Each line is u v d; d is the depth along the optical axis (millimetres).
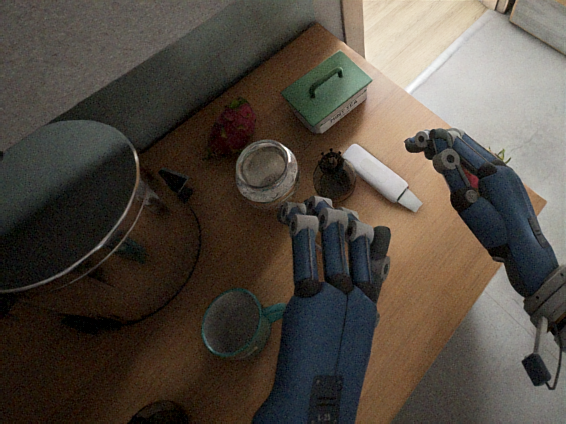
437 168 688
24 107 350
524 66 2179
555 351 1546
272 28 1043
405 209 887
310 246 549
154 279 722
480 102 2067
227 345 759
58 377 743
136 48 392
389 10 2370
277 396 480
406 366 749
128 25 374
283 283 814
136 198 621
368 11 2365
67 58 353
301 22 1112
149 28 391
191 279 818
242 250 844
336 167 854
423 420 1444
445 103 2063
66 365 751
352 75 979
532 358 540
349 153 931
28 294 570
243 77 1077
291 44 1107
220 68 989
